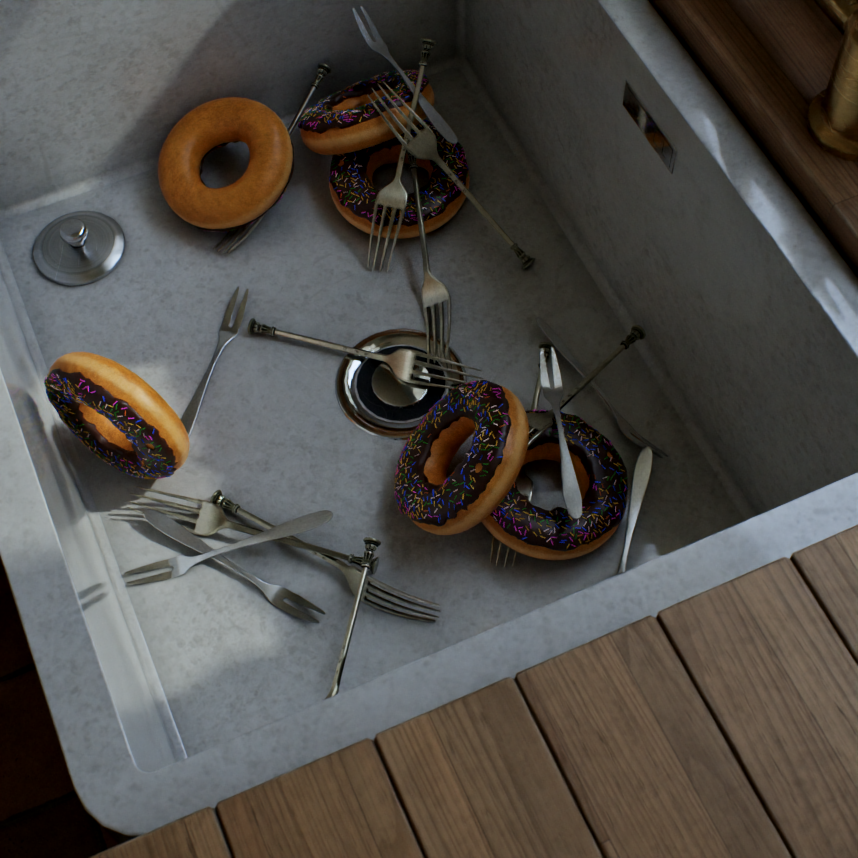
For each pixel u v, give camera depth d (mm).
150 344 992
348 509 923
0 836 1481
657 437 946
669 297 914
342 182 1027
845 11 722
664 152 841
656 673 611
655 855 571
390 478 934
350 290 1013
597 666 613
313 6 1021
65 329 1000
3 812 1494
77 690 632
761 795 583
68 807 1496
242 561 905
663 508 919
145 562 906
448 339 976
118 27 963
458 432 907
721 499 921
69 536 733
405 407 961
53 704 629
